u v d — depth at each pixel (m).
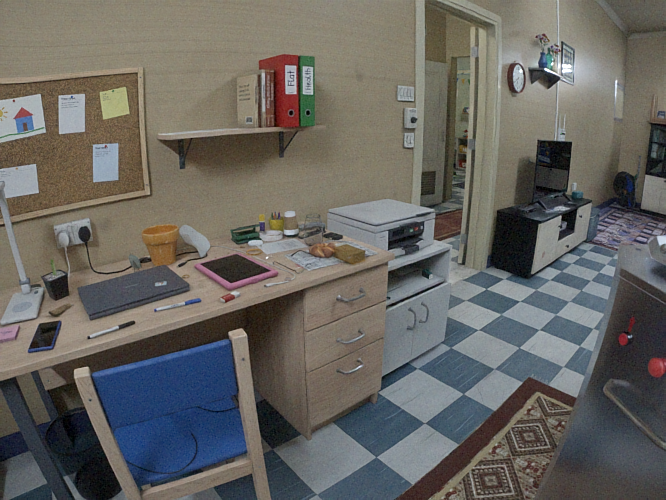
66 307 1.052
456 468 1.400
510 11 2.777
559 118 3.795
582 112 4.333
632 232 4.591
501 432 1.568
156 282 1.207
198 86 1.491
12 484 1.171
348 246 1.485
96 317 1.010
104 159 1.321
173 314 1.064
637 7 4.229
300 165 1.918
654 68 5.310
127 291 1.138
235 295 1.166
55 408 1.310
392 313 1.835
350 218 1.862
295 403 1.582
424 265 2.210
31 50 1.039
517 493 1.243
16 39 1.002
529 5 2.964
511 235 3.204
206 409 1.115
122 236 1.456
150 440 0.972
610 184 6.070
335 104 1.950
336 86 1.923
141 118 1.366
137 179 1.428
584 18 3.915
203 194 1.640
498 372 1.998
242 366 0.862
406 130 2.326
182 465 0.902
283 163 1.854
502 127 3.048
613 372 0.750
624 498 0.671
